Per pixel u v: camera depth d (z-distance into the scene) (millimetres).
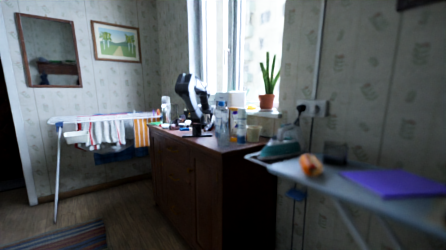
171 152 1590
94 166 2493
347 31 920
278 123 1271
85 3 2211
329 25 977
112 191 2501
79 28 2214
